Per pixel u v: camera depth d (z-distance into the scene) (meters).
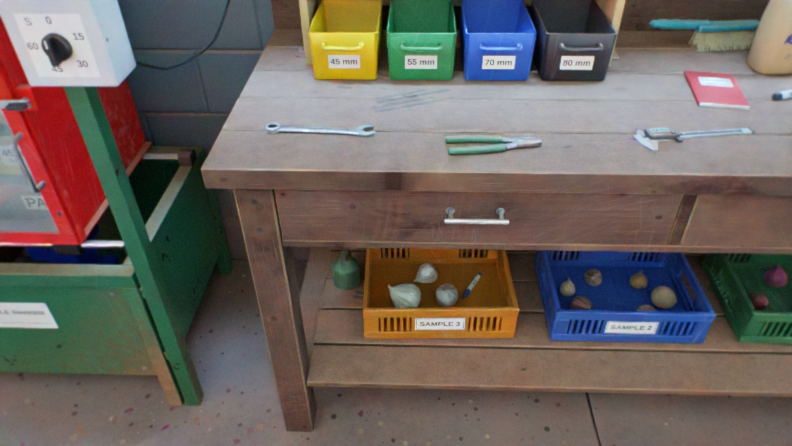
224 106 1.791
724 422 1.638
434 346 1.586
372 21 1.478
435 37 1.268
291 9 1.554
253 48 1.673
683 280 1.765
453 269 1.785
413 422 1.646
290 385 1.495
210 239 1.926
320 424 1.644
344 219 1.165
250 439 1.610
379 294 1.706
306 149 1.107
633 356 1.545
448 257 1.794
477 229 1.169
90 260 1.725
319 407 1.686
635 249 1.190
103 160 1.180
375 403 1.695
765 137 1.127
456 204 1.133
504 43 1.272
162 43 1.673
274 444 1.597
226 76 1.730
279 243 1.202
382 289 1.721
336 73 1.330
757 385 1.472
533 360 1.538
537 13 1.356
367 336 1.579
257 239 1.196
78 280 1.392
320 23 1.414
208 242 1.907
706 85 1.283
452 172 1.046
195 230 1.793
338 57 1.304
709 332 1.606
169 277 1.608
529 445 1.589
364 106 1.239
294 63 1.414
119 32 1.047
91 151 1.167
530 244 1.192
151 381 1.761
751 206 1.113
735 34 1.443
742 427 1.625
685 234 1.160
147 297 1.421
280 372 1.463
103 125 1.149
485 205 1.132
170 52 1.691
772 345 1.569
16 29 0.986
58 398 1.718
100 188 1.505
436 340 1.592
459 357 1.547
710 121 1.177
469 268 1.787
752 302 1.628
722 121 1.176
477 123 1.178
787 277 1.746
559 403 1.690
